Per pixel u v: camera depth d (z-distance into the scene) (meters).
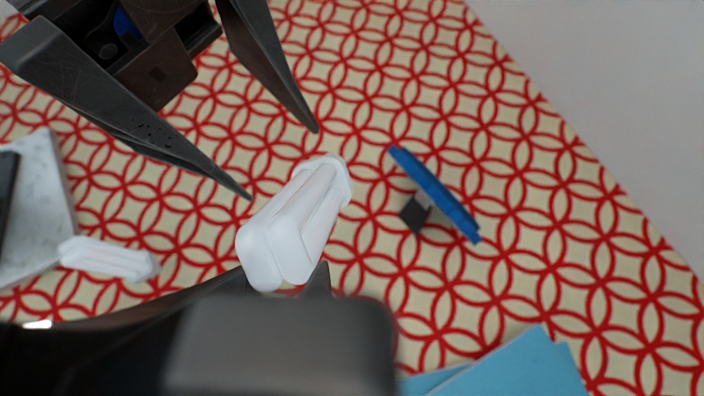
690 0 0.330
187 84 0.226
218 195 0.523
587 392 0.398
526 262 0.472
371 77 0.582
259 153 0.544
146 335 0.080
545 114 0.545
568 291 0.457
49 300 0.482
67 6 0.138
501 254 0.477
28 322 0.474
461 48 0.594
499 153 0.527
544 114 0.545
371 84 0.577
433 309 0.457
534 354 0.413
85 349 0.065
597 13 0.417
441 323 0.451
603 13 0.410
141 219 0.516
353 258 0.484
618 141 0.471
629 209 0.490
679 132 0.394
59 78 0.132
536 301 0.455
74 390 0.062
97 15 0.165
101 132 0.569
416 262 0.478
